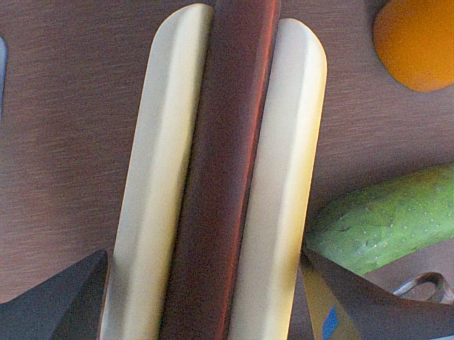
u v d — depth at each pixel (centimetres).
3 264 22.4
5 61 22.8
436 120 26.6
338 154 25.4
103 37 24.0
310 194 25.0
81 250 23.1
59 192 23.1
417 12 20.1
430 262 25.8
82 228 23.2
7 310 8.3
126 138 23.8
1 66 22.5
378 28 25.0
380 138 25.9
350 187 25.4
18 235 22.6
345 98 25.7
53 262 22.8
